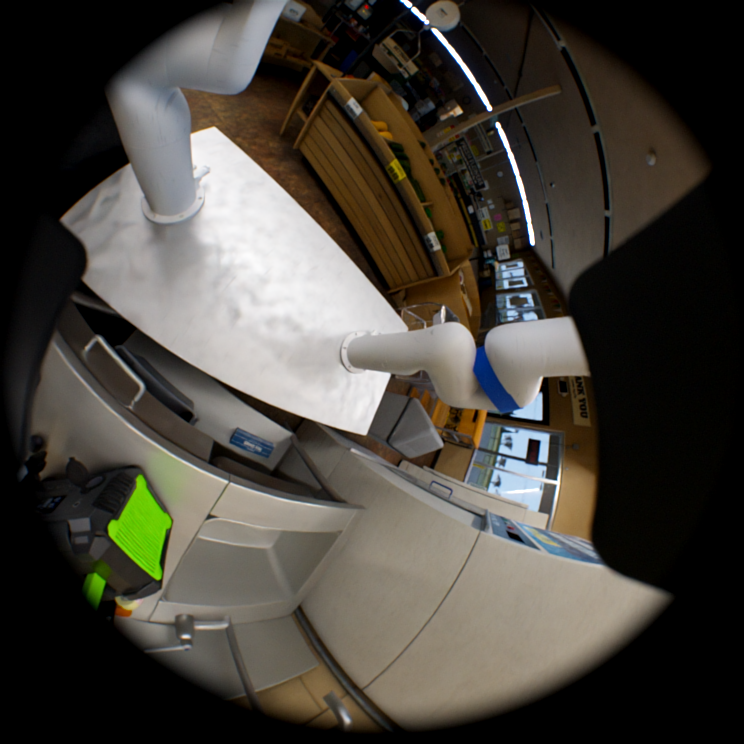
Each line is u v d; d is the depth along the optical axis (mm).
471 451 2616
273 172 772
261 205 237
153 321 129
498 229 7059
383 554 305
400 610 147
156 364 362
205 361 198
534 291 4590
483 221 2437
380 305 519
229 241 208
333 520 315
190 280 169
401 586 208
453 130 1336
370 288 485
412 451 961
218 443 542
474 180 1897
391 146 694
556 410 2098
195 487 128
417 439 865
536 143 1403
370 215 1121
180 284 157
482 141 3846
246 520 173
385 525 383
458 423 3198
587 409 1673
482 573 167
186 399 431
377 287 1682
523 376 169
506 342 177
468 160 1659
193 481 129
